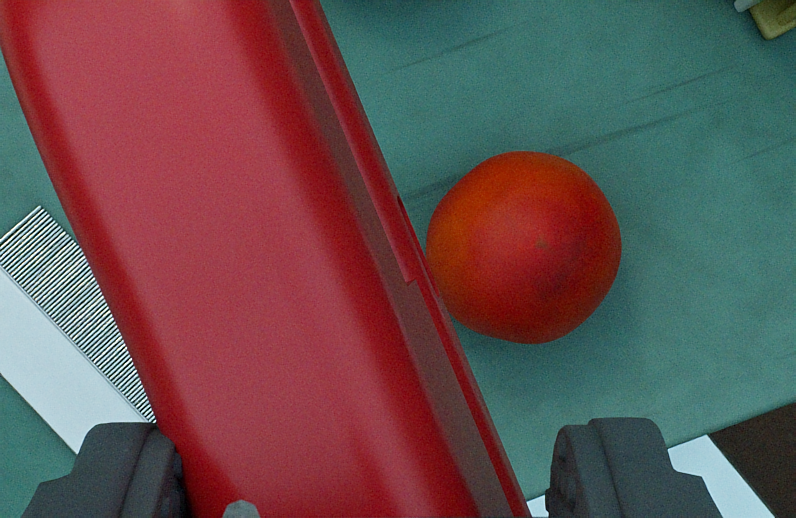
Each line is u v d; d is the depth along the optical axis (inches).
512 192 14.61
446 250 14.90
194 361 5.54
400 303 5.85
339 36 16.43
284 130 5.46
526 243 14.41
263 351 5.50
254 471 5.50
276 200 5.43
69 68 5.47
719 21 16.62
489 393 16.38
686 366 16.49
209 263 5.48
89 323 16.14
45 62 5.50
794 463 45.83
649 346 16.48
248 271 5.47
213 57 5.39
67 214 5.68
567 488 5.54
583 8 16.56
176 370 5.57
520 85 16.50
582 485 5.33
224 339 5.52
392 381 5.52
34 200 16.22
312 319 5.46
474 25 16.50
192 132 5.40
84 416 16.04
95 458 5.50
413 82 16.45
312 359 5.47
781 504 45.77
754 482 45.76
